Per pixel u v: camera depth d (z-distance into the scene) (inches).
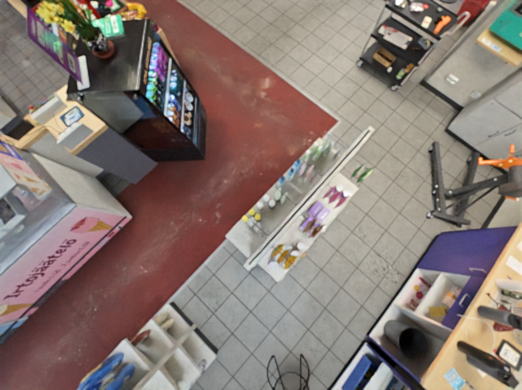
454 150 109.30
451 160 107.99
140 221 99.53
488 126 93.58
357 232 99.16
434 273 83.22
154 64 66.90
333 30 126.91
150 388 56.32
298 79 118.42
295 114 113.24
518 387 51.42
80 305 90.97
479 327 56.47
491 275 59.80
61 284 88.66
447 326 60.87
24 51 122.31
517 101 80.06
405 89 117.60
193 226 99.20
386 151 108.76
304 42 124.56
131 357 55.90
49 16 42.06
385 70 113.27
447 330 61.88
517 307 57.34
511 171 72.81
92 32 55.20
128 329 89.04
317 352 87.76
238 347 87.94
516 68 86.57
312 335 89.20
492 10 79.17
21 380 84.19
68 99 71.70
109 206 86.06
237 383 84.97
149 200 101.87
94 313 90.31
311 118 112.76
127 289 92.66
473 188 87.04
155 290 92.68
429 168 106.85
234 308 91.33
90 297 91.75
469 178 99.62
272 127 111.33
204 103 114.39
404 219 100.78
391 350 84.36
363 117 113.20
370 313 91.31
